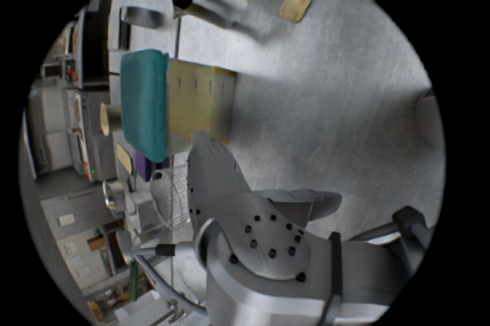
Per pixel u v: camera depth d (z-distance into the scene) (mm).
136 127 368
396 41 204
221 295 67
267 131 377
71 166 2781
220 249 80
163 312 1374
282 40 315
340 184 301
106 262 3871
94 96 2067
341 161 293
